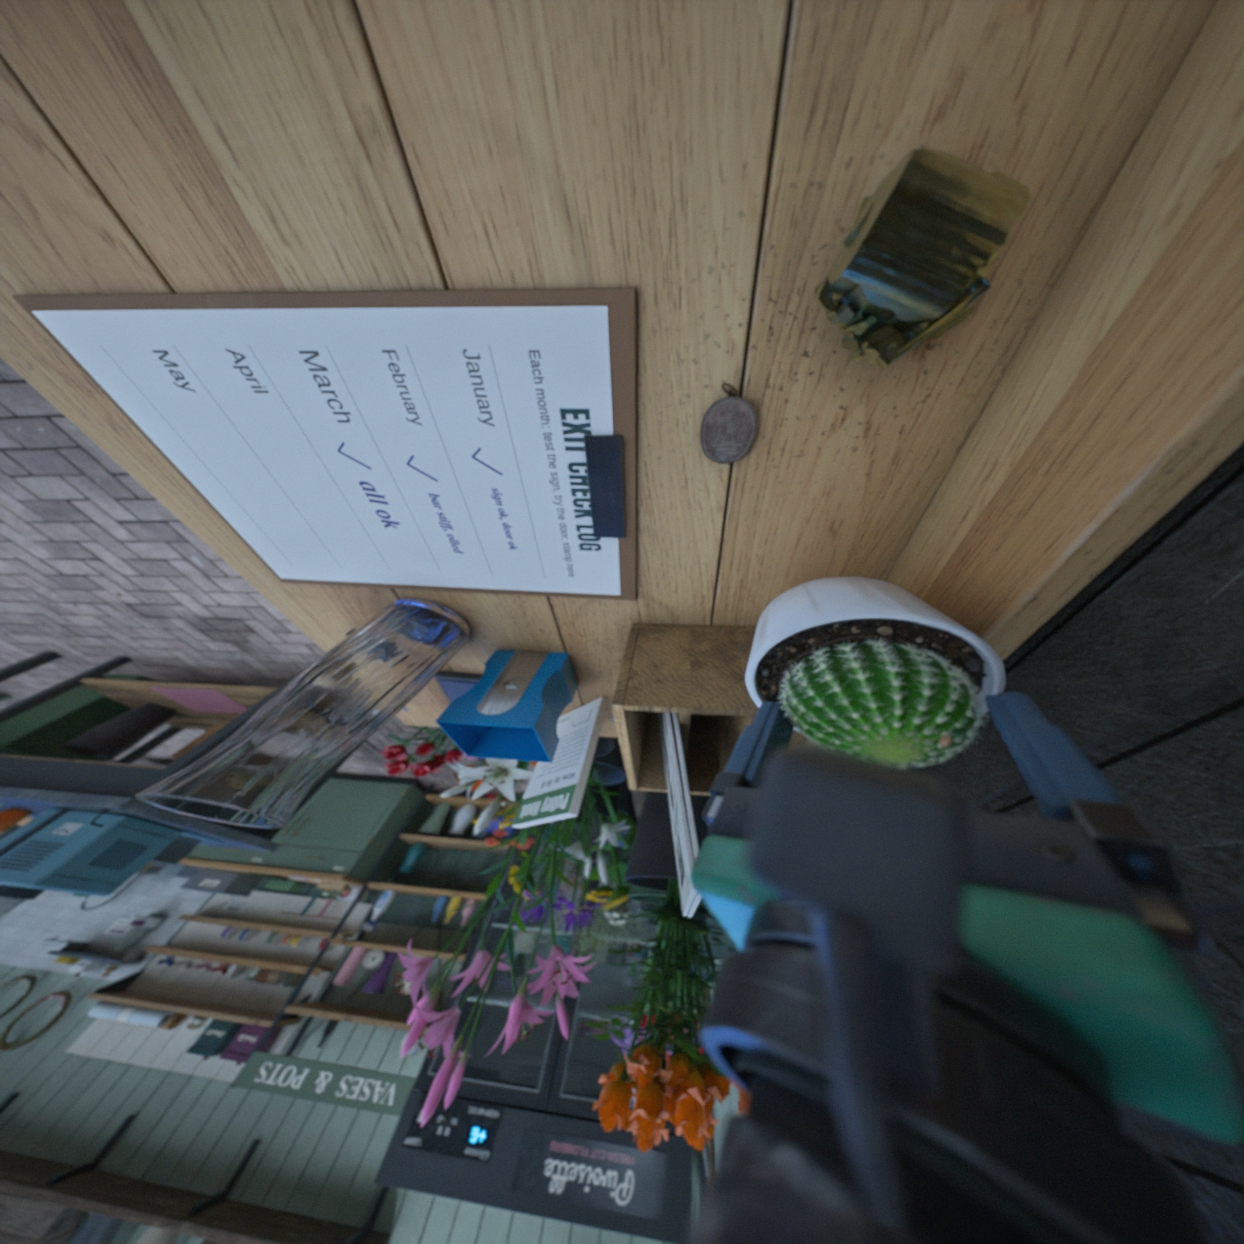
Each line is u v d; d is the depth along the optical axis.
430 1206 1.749
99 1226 1.645
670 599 0.298
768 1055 0.053
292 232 0.158
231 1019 2.173
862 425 0.193
